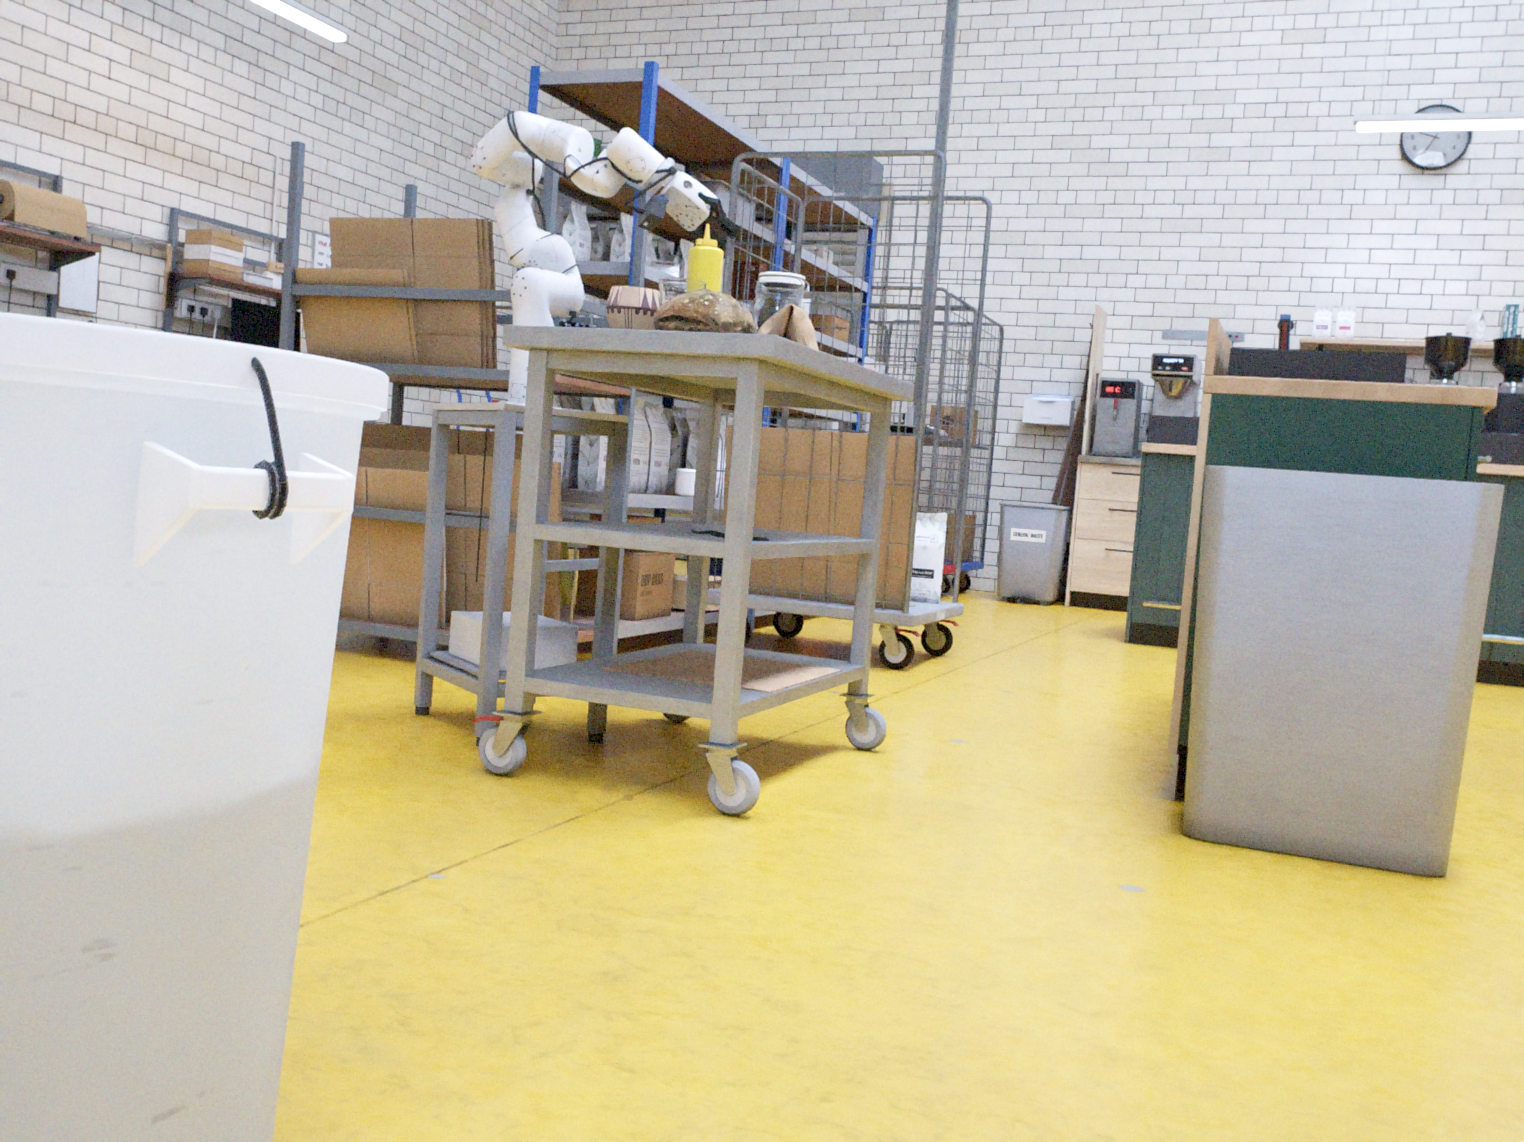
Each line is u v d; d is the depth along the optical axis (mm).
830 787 2841
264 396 843
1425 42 8291
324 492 874
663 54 10113
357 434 1022
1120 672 5272
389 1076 1364
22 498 781
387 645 4418
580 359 2613
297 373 883
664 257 5252
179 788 871
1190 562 2955
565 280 3164
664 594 4992
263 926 967
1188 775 2649
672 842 2318
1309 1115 1443
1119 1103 1435
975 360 5322
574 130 3020
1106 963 1875
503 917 1868
